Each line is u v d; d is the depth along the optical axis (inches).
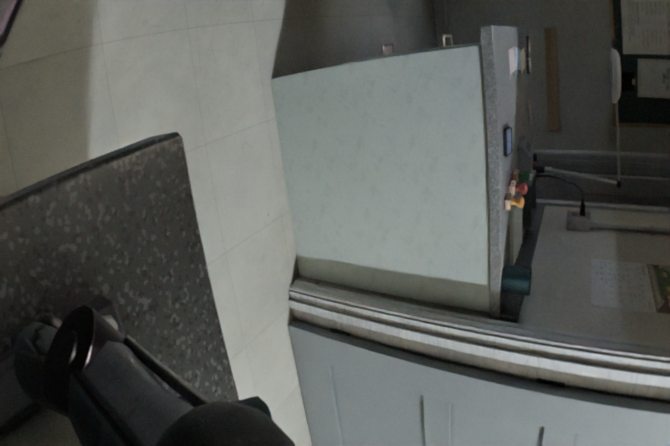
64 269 5.80
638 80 84.87
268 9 56.88
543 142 106.13
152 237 7.30
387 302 54.48
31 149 30.89
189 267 8.07
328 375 61.13
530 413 41.77
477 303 47.92
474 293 47.83
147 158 7.13
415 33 102.34
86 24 34.57
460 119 43.22
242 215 54.92
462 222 46.41
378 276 56.15
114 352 2.35
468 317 47.63
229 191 52.75
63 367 2.26
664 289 41.63
